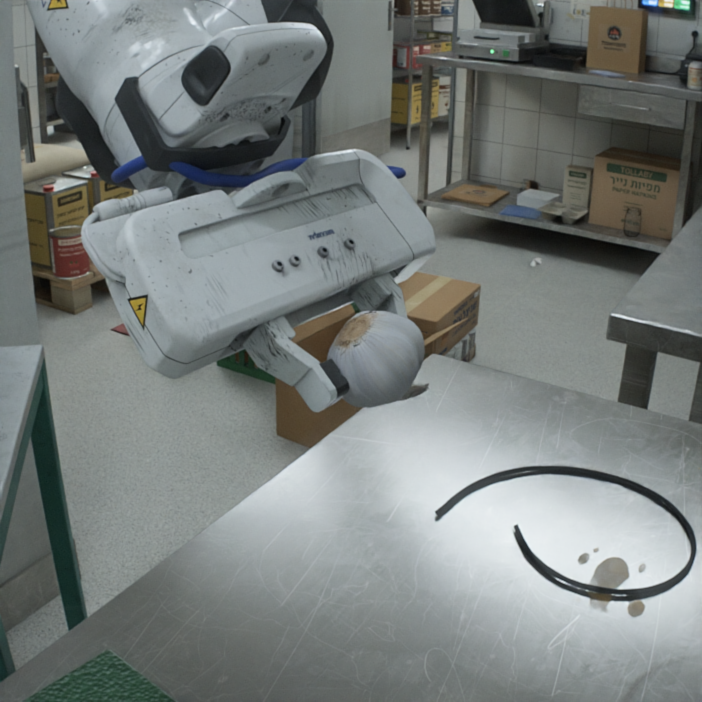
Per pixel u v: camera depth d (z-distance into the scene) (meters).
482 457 0.827
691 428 0.878
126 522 2.226
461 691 0.556
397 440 0.854
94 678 0.505
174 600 0.634
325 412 2.503
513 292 3.778
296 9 0.546
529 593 0.647
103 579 2.013
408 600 0.641
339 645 0.596
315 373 0.424
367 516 0.739
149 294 0.387
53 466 1.073
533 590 0.651
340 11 5.283
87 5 0.454
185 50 0.450
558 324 3.468
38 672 0.555
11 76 1.526
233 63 0.406
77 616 1.175
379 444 0.847
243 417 2.748
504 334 3.367
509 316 3.531
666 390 2.956
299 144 5.415
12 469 0.802
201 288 0.400
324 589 0.651
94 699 0.489
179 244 0.407
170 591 0.643
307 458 0.821
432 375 0.983
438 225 4.655
